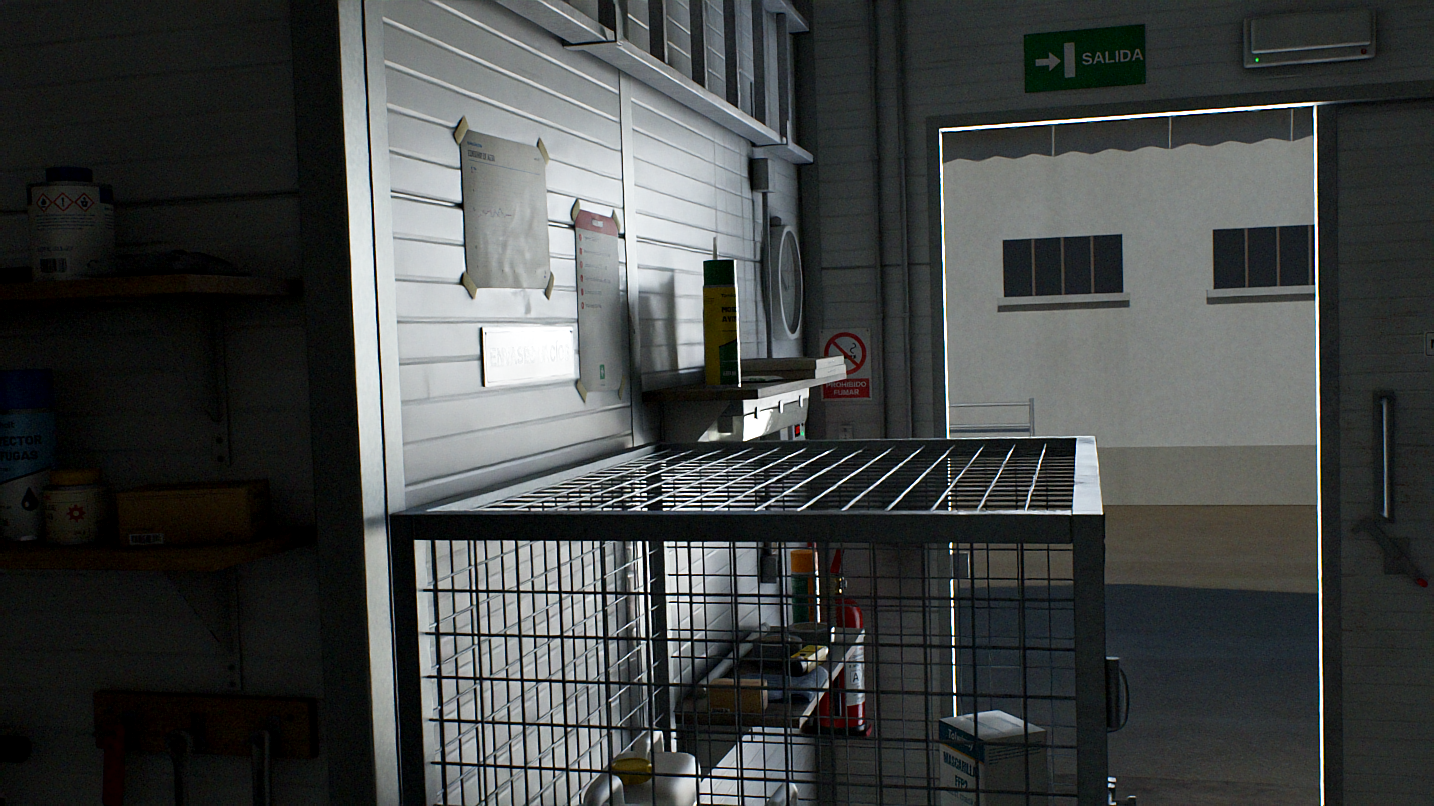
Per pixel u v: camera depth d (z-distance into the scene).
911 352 3.990
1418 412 3.723
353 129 1.556
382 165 1.616
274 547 1.557
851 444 2.391
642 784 1.828
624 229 2.471
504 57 1.969
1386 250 3.718
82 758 1.747
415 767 1.582
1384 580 3.770
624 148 2.475
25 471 1.602
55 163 1.703
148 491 1.513
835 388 4.049
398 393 1.643
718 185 3.119
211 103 1.642
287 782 1.674
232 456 1.664
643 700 2.520
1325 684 3.823
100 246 1.538
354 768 1.580
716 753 2.761
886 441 2.375
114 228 1.567
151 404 1.689
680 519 1.483
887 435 4.021
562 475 2.013
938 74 3.921
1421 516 3.737
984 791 1.434
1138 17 3.775
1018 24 3.858
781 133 3.608
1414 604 3.754
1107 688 1.406
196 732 1.671
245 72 1.628
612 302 2.396
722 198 3.151
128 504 1.511
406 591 1.571
